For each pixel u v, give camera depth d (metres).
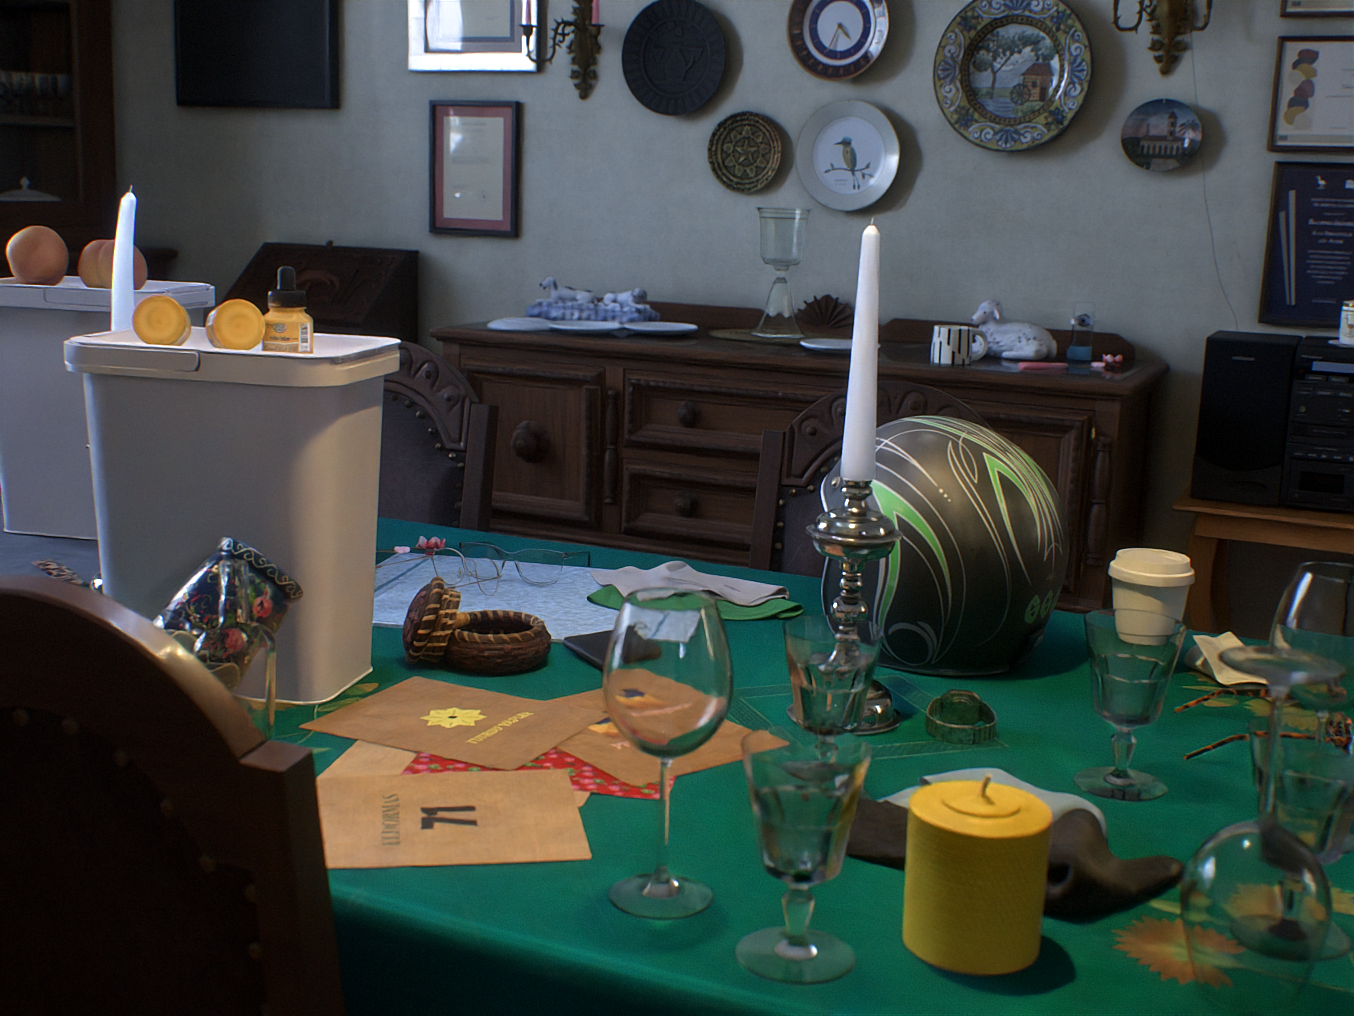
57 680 1.039
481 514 2.520
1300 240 3.307
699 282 3.904
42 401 2.153
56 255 2.185
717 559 3.450
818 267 3.770
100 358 1.503
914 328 3.651
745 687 1.655
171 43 4.456
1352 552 3.006
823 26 3.646
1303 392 3.042
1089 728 1.565
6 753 1.090
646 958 1.072
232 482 1.515
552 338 3.515
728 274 3.869
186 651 1.012
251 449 1.502
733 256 3.856
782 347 3.483
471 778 1.371
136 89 4.535
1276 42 3.276
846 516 1.511
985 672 1.713
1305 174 3.280
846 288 3.750
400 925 1.104
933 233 3.641
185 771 1.014
